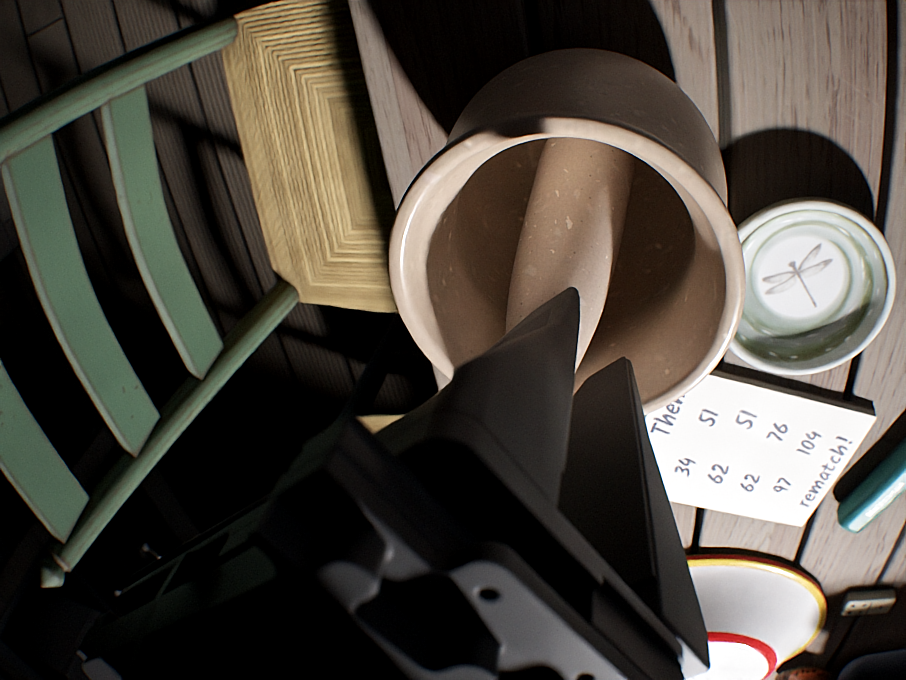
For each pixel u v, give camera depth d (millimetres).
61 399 1559
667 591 100
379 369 986
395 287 209
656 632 89
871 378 319
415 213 192
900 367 309
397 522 69
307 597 66
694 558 435
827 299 290
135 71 478
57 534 470
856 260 271
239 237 1322
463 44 270
